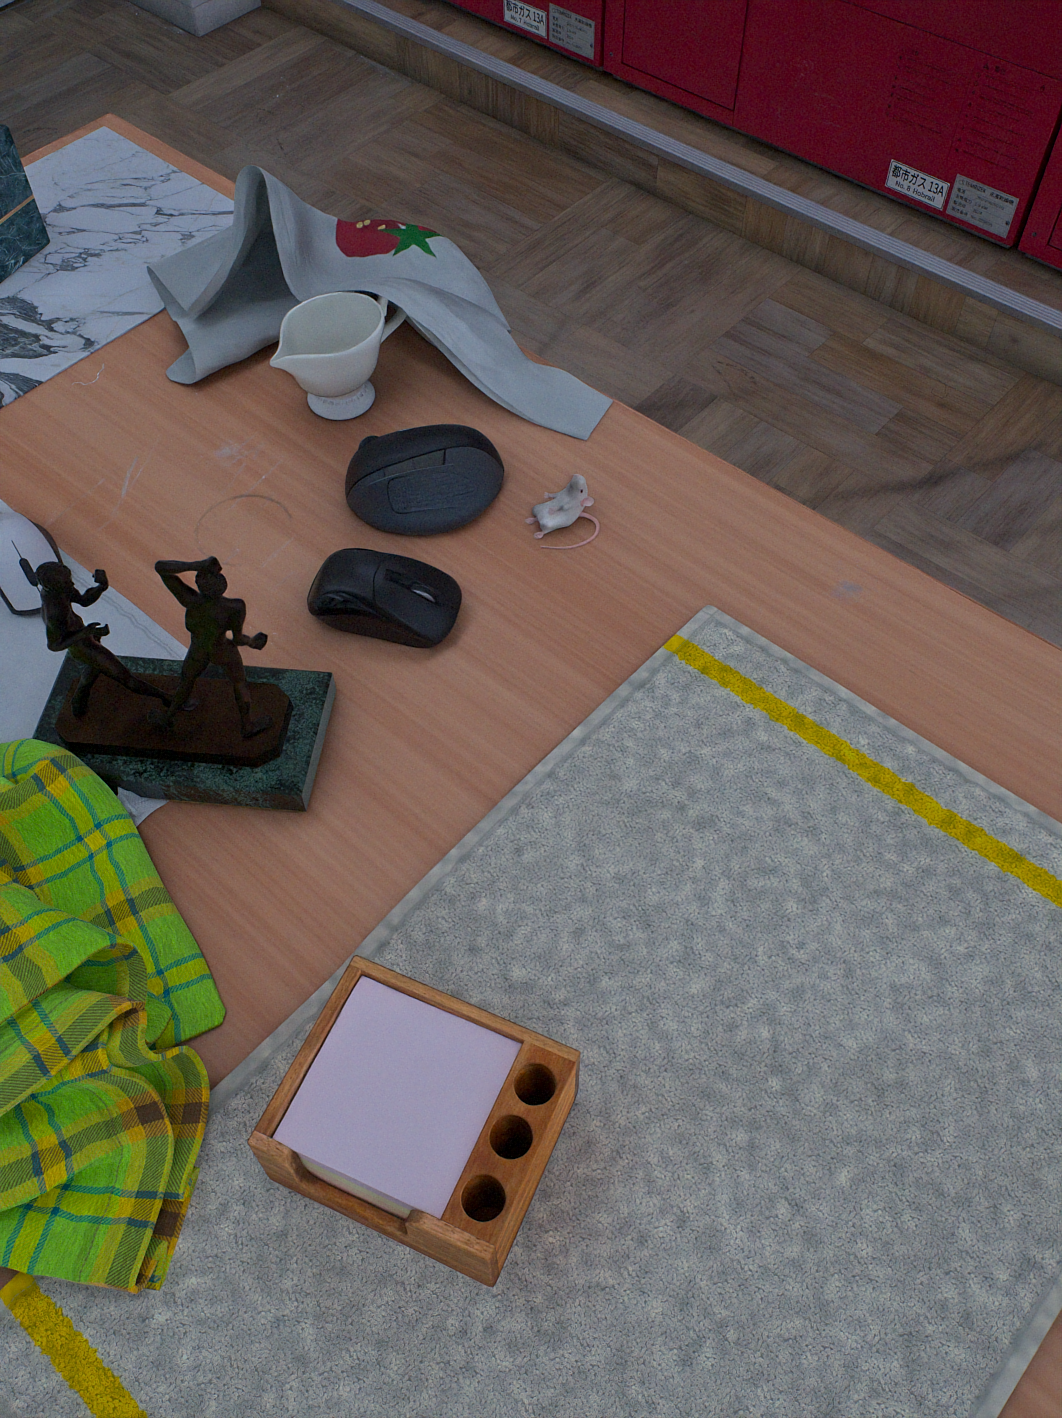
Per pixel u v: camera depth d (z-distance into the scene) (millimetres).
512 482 939
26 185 1063
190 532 913
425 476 887
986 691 822
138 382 1008
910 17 2046
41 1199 633
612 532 908
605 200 2483
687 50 2365
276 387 1003
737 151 2395
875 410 2125
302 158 2579
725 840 756
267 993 708
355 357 926
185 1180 633
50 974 649
